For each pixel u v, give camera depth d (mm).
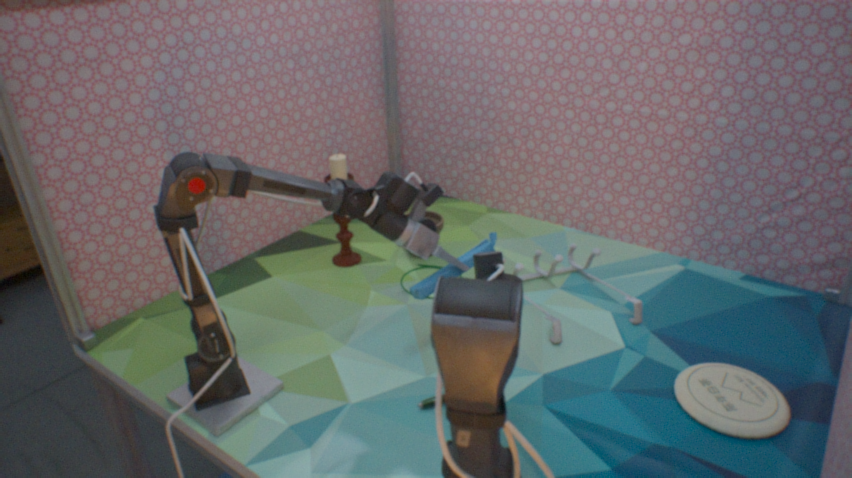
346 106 1750
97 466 2042
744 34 1260
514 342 548
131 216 1301
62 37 1104
